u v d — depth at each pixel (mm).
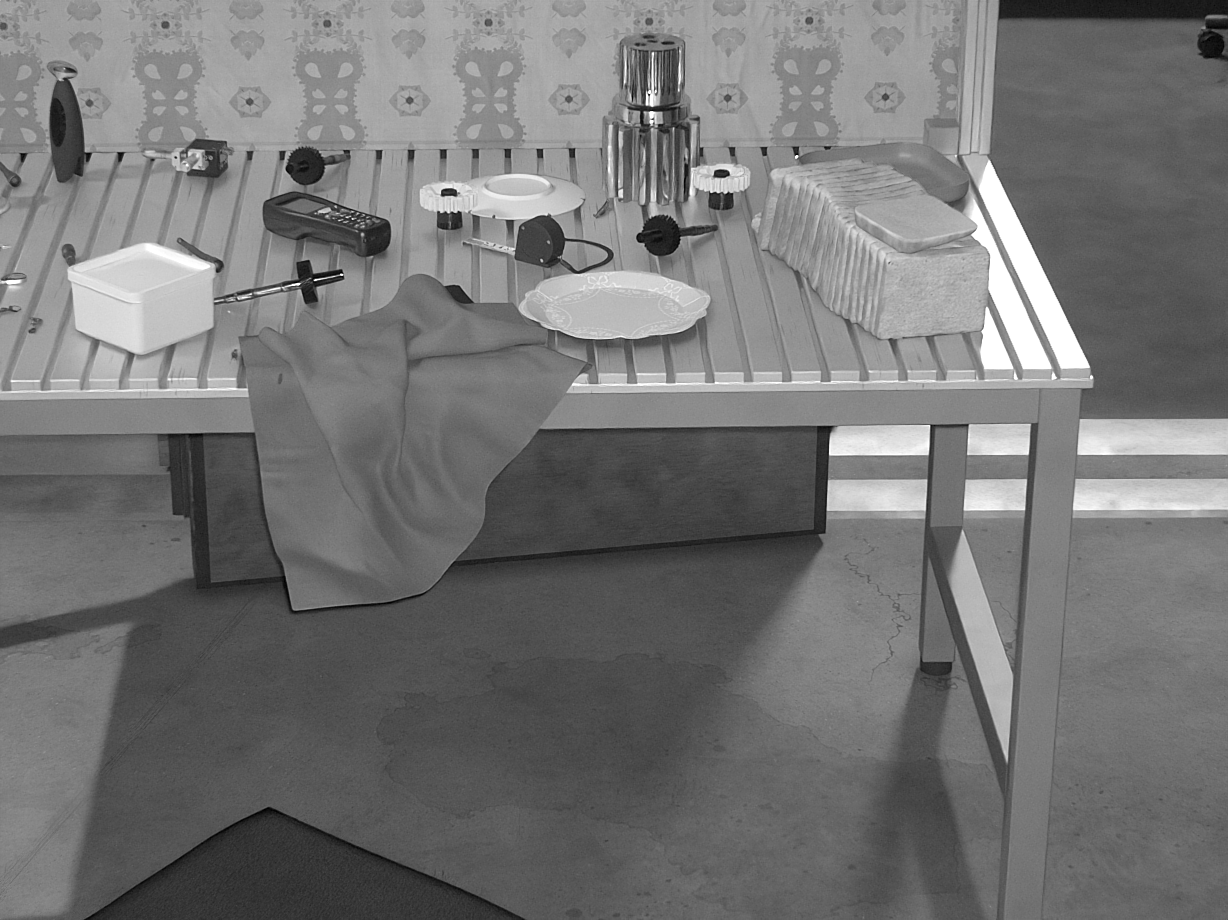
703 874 3588
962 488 3933
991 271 3388
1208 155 6052
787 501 4380
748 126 3774
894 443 4731
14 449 4701
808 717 3938
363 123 3751
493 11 3700
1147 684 4025
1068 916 3509
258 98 3732
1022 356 3159
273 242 3460
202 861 3596
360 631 4151
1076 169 5966
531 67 3731
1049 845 3652
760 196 3615
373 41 3709
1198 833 3679
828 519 4487
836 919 3501
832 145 3789
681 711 3951
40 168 3694
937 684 4022
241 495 4194
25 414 3111
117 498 4528
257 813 3698
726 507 4363
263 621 4176
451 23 3704
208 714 3935
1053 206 5765
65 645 4108
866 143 3790
